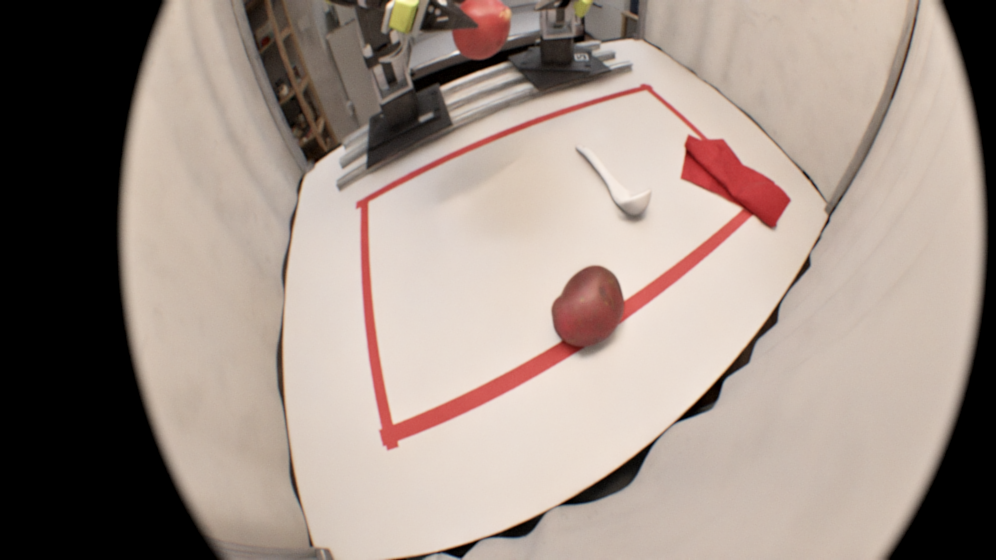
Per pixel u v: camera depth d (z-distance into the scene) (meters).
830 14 0.266
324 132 1.626
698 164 0.491
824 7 0.272
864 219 0.162
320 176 0.536
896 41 0.130
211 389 0.109
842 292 0.121
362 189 0.494
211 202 0.186
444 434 0.270
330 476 0.214
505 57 1.610
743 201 0.426
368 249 0.413
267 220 0.361
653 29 0.792
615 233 0.415
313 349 0.312
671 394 0.288
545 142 0.533
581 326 0.286
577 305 0.289
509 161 0.507
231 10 0.179
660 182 0.469
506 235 0.420
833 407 0.053
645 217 0.429
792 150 0.504
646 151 0.513
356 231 0.435
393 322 0.346
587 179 0.476
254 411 0.179
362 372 0.303
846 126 0.338
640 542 0.095
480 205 0.453
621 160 0.500
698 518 0.088
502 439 0.270
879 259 0.084
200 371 0.098
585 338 0.291
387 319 0.348
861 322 0.061
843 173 0.375
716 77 0.660
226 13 0.164
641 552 0.083
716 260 0.381
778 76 0.473
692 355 0.311
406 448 0.256
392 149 0.513
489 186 0.475
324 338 0.324
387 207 0.462
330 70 1.396
